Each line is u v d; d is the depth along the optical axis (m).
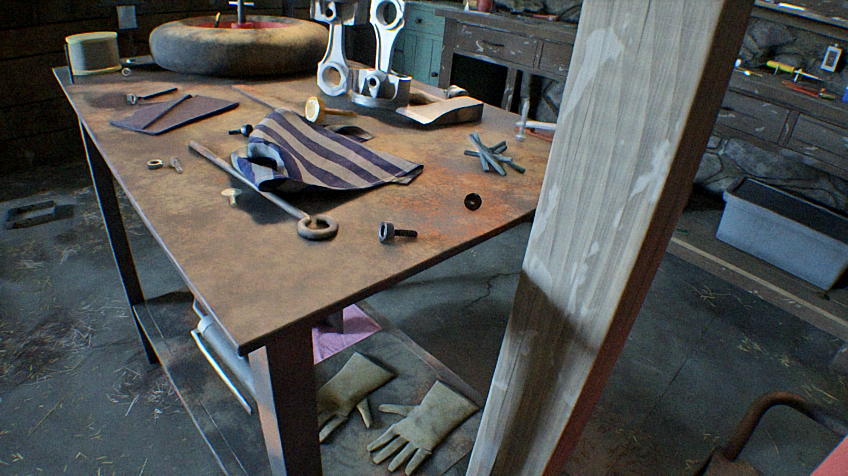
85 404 1.103
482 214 0.438
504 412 0.469
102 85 0.730
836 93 1.685
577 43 0.297
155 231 0.356
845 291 1.621
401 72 3.019
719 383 1.416
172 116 0.587
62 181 2.166
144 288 1.542
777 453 1.173
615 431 1.228
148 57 0.952
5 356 1.181
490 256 1.963
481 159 0.539
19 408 1.046
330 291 0.316
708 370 1.467
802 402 0.544
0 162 2.127
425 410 0.961
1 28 1.876
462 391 1.028
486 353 1.460
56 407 1.075
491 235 0.417
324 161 0.492
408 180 0.481
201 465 1.019
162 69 0.853
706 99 0.274
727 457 0.568
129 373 1.216
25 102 2.105
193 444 1.063
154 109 0.601
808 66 1.812
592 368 0.373
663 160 0.280
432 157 0.554
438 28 2.674
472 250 1.986
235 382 0.976
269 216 0.395
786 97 1.364
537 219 0.367
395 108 0.689
